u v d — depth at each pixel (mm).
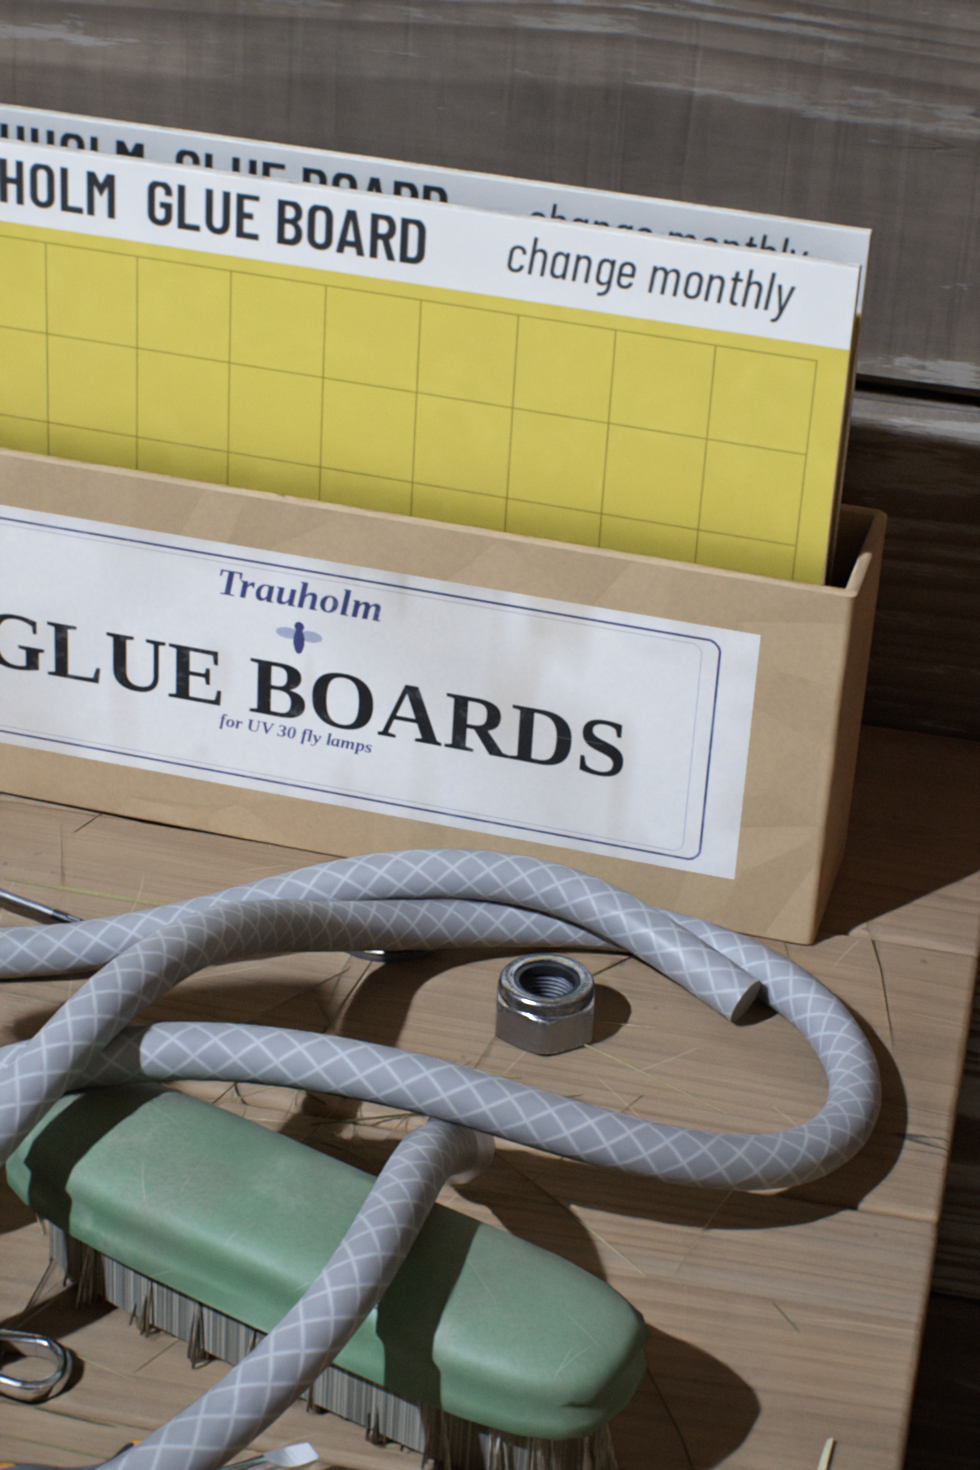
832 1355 892
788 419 996
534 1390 805
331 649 1061
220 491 1044
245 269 1021
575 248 988
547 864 1040
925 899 1097
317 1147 961
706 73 1102
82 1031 867
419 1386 820
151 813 1111
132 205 1021
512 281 999
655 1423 864
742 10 1089
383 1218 812
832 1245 933
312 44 1127
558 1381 805
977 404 1152
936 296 1122
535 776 1063
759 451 1004
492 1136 938
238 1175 862
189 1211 852
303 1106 979
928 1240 938
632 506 1024
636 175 1124
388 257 1006
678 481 1016
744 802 1047
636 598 1023
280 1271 836
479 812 1075
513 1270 834
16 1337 872
